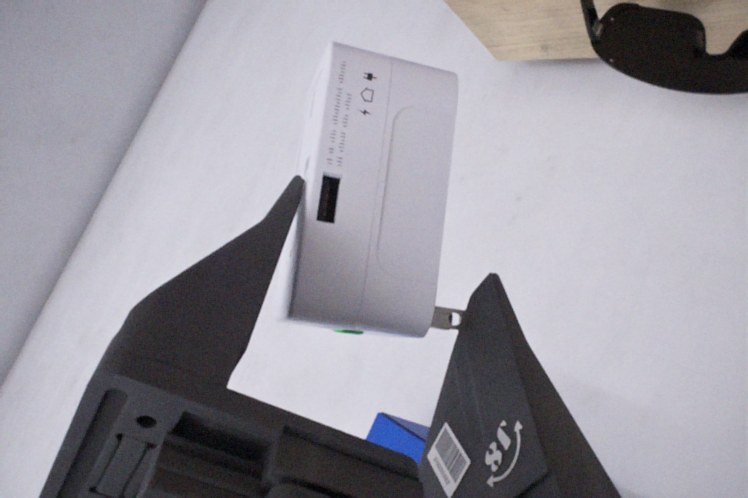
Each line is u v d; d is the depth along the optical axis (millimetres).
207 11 1283
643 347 397
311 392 596
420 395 504
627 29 391
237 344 110
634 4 392
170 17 1276
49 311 1206
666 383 379
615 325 416
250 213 818
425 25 714
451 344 504
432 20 709
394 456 110
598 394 405
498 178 542
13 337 1218
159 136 1178
